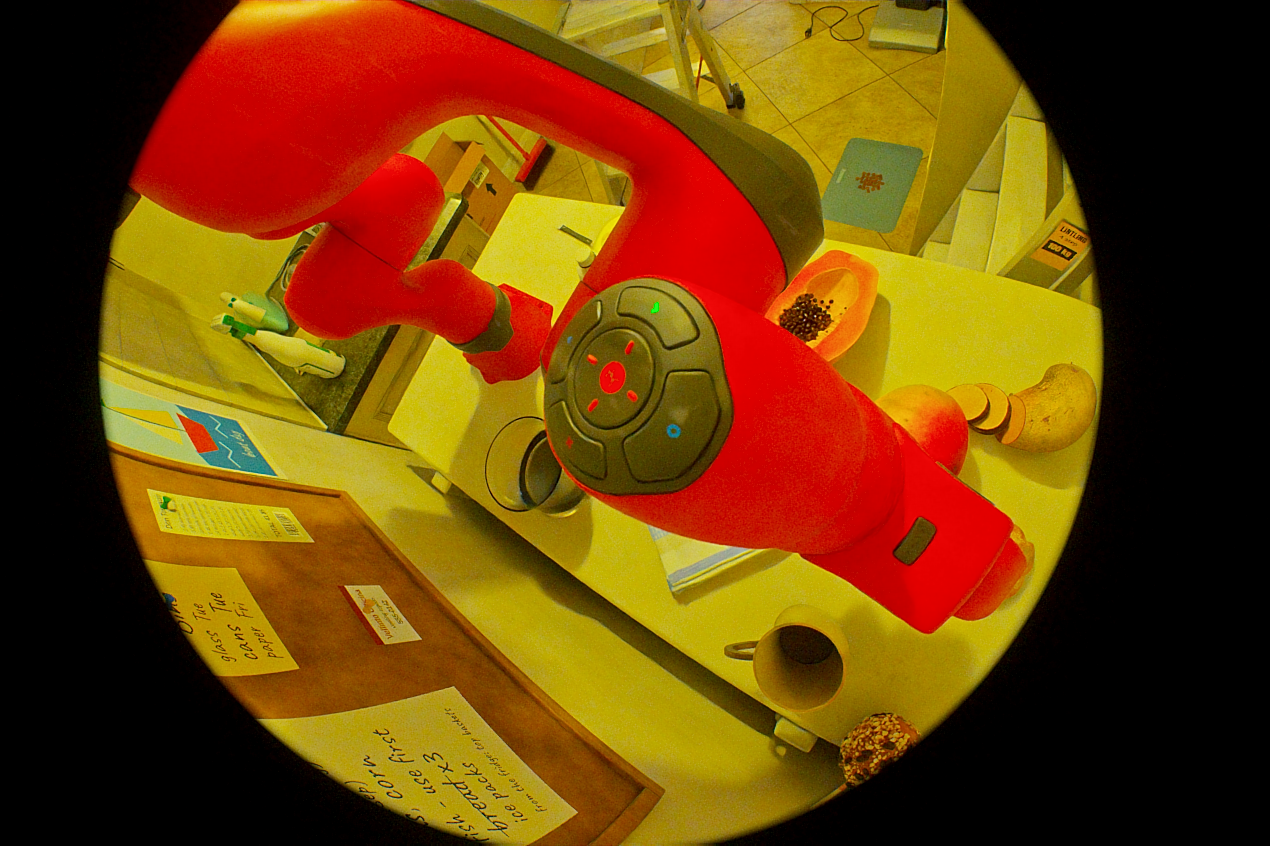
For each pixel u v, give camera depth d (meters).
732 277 0.195
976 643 0.378
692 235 0.193
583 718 0.407
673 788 0.348
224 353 0.986
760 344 0.122
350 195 0.436
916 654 0.404
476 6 0.162
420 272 0.607
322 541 0.476
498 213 2.185
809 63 1.807
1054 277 0.485
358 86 0.155
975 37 0.627
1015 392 0.447
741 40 2.045
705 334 0.119
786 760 0.458
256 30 0.136
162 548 0.300
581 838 0.242
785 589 0.489
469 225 1.042
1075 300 0.440
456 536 0.722
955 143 0.871
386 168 0.479
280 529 0.447
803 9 1.943
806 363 0.135
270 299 1.214
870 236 1.429
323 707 0.260
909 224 1.380
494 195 2.132
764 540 0.144
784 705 0.335
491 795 0.255
